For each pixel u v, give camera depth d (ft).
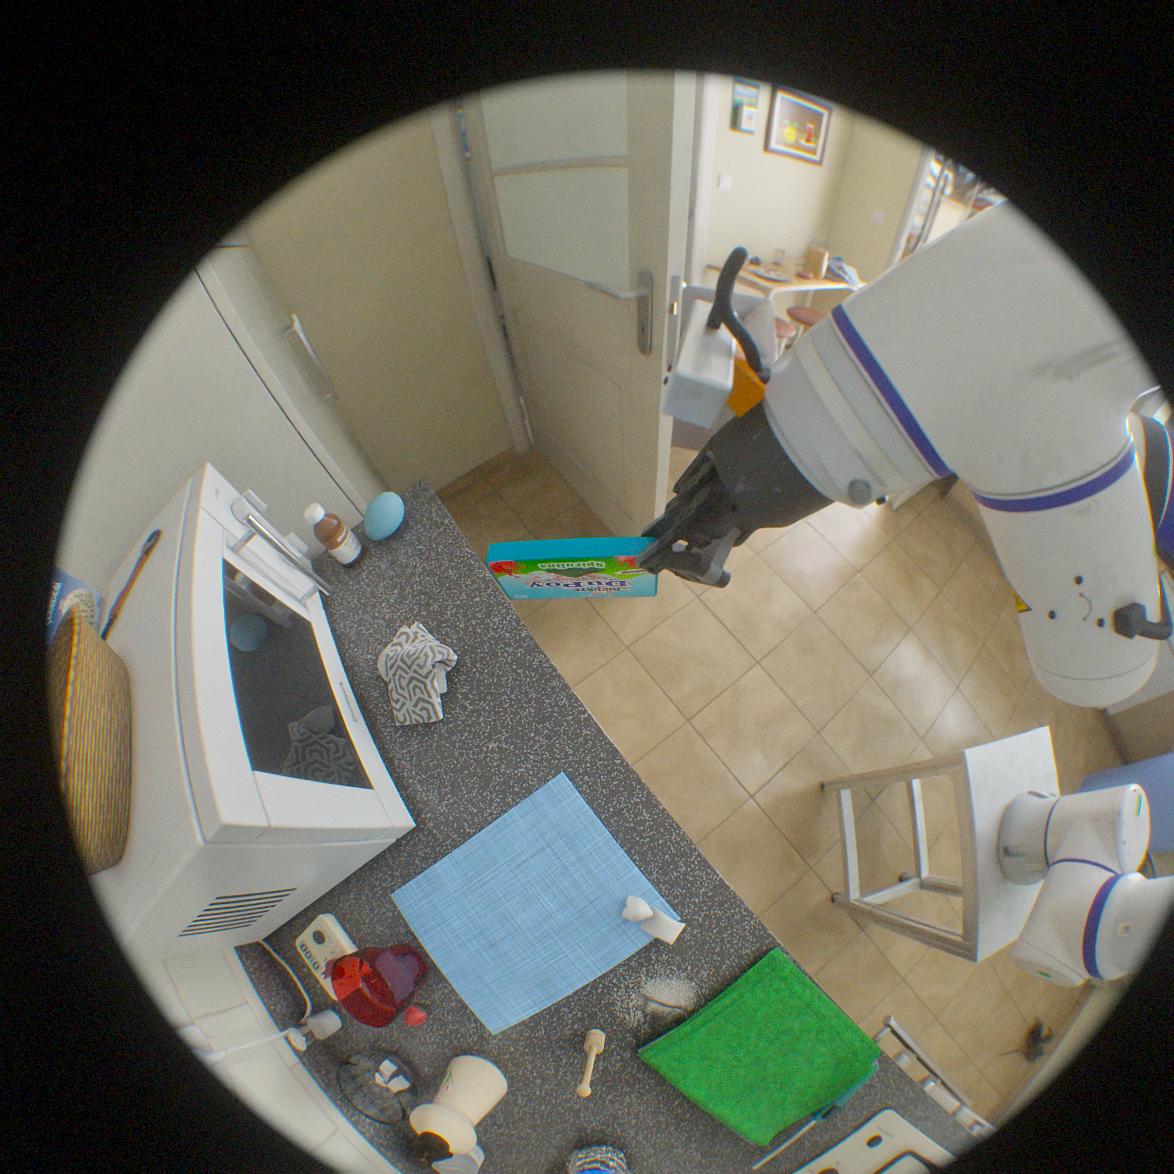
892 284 0.301
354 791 1.004
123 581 0.678
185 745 0.501
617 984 1.100
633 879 1.229
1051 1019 2.398
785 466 0.585
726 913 1.189
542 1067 0.960
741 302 3.953
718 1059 0.937
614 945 1.146
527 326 3.412
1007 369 0.254
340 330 2.543
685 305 4.085
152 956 0.398
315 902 1.137
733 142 2.321
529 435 6.030
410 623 1.562
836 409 0.444
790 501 0.642
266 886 0.736
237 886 0.616
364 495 2.105
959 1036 2.728
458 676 1.481
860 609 4.889
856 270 4.323
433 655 1.334
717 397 0.459
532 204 1.856
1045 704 4.371
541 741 1.399
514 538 5.256
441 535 1.719
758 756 4.258
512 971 1.101
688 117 0.695
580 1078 0.946
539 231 2.095
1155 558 0.252
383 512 1.582
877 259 4.230
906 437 0.409
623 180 1.246
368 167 1.155
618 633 4.760
